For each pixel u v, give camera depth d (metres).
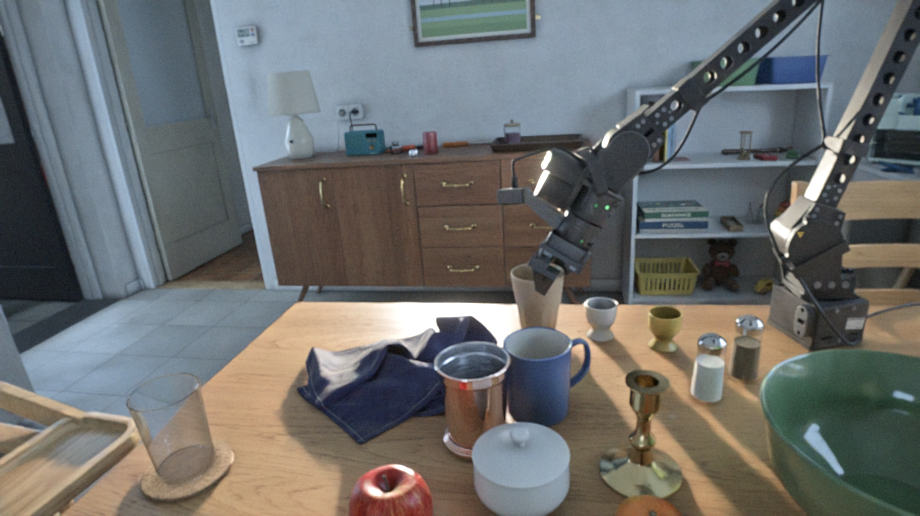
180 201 3.553
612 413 0.626
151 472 0.567
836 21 2.208
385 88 2.662
